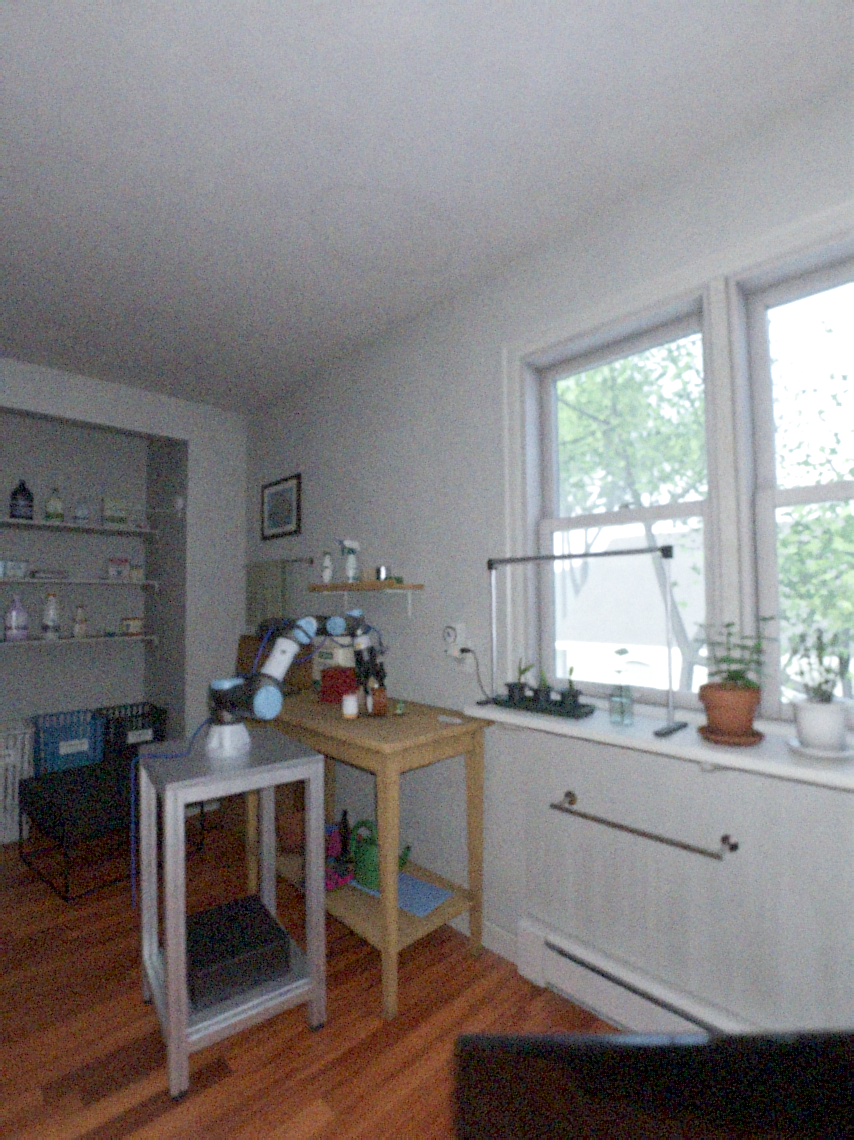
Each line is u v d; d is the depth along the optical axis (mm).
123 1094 1209
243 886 2170
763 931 1191
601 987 1409
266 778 1363
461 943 1798
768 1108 664
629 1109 671
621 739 1210
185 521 2978
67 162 1317
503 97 1168
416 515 2091
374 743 1471
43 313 2031
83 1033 1389
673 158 1335
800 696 1079
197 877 2239
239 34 1018
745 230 1253
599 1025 1425
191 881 2205
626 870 1436
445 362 1993
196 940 1431
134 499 3493
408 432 2138
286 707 1961
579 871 1540
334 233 1623
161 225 1567
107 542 3372
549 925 1592
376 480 2282
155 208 1495
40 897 2057
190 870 2298
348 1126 1142
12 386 2411
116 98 1146
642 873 1404
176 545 3078
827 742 989
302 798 2390
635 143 1291
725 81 1119
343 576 2444
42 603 3114
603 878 1484
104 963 1678
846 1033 669
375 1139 1112
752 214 1241
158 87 1125
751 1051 664
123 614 3423
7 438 3017
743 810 1233
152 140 1263
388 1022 1449
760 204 1228
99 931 1848
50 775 2448
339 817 2427
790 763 978
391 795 1481
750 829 1220
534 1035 690
